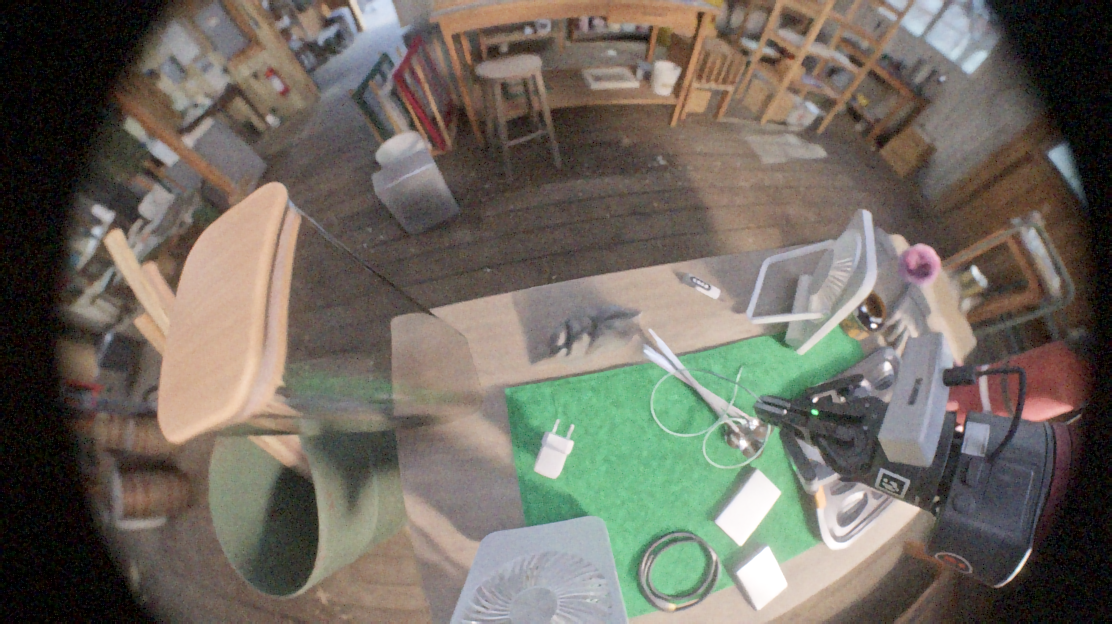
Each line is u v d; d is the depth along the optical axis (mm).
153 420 689
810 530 270
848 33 1722
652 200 1443
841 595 698
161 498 548
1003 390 193
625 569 268
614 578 189
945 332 381
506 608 168
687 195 1467
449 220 1392
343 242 1360
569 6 902
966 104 946
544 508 296
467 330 380
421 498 297
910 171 1713
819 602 703
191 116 1239
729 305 396
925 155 1512
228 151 1297
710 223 1395
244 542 369
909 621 405
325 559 366
